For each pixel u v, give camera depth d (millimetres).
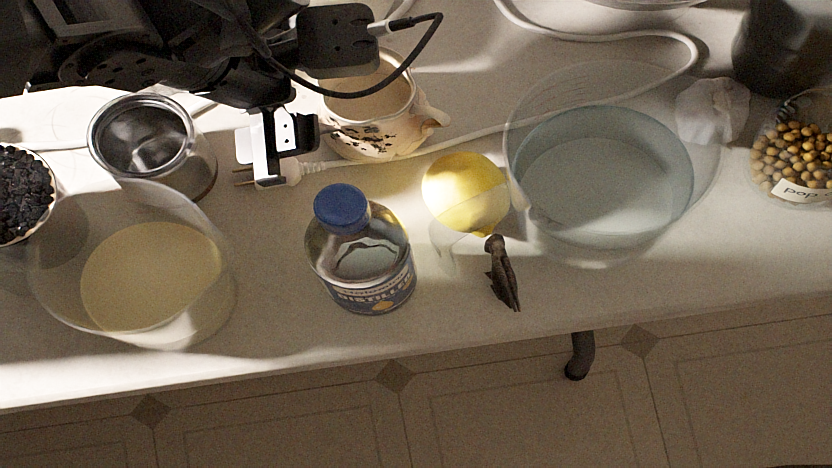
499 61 1057
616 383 1719
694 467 1685
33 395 995
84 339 1006
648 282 1002
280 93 883
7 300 1016
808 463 1682
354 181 1033
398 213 1025
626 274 1005
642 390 1715
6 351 1005
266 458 1708
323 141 1043
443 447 1704
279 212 1028
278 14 786
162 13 777
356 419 1718
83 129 1053
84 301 963
